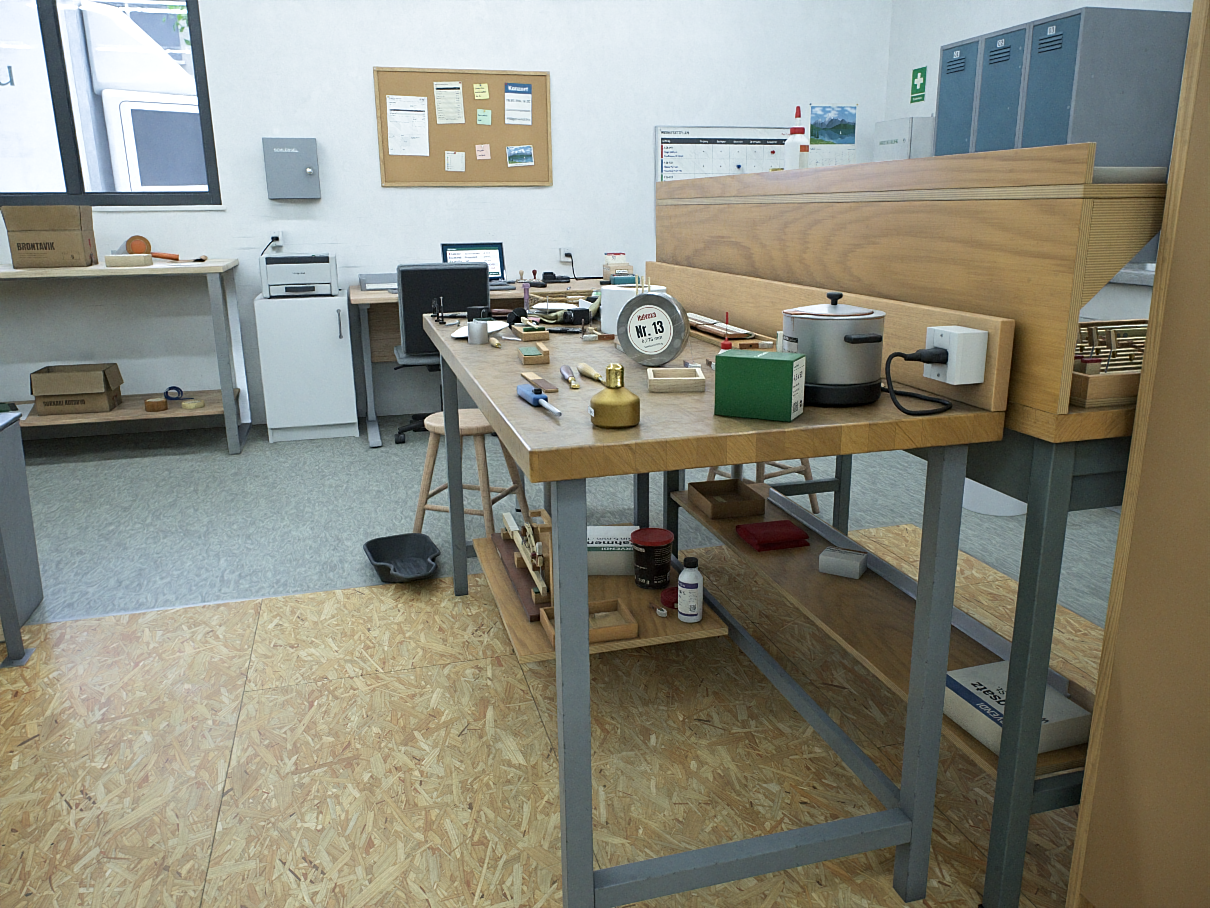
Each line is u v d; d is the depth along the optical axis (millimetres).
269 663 2385
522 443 1174
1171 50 3594
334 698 2211
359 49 4740
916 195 1501
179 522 3477
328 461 4301
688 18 5156
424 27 4798
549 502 2976
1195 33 1116
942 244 1446
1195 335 1150
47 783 1893
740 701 2177
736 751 1978
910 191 1516
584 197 5245
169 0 4616
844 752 1725
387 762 1952
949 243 1429
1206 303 1132
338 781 1889
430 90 4871
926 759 1475
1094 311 3421
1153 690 1257
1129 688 1297
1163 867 1265
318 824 1757
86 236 4229
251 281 4873
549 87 5026
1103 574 2897
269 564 3054
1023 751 1406
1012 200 1288
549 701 2187
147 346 4813
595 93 5119
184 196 4785
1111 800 1347
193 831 1741
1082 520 3391
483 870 1630
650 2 5078
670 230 2641
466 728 2077
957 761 1934
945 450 1337
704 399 1412
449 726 2086
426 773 1913
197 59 4648
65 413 4328
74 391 4295
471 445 4563
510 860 1655
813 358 1332
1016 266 1291
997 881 1475
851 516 3462
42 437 4784
